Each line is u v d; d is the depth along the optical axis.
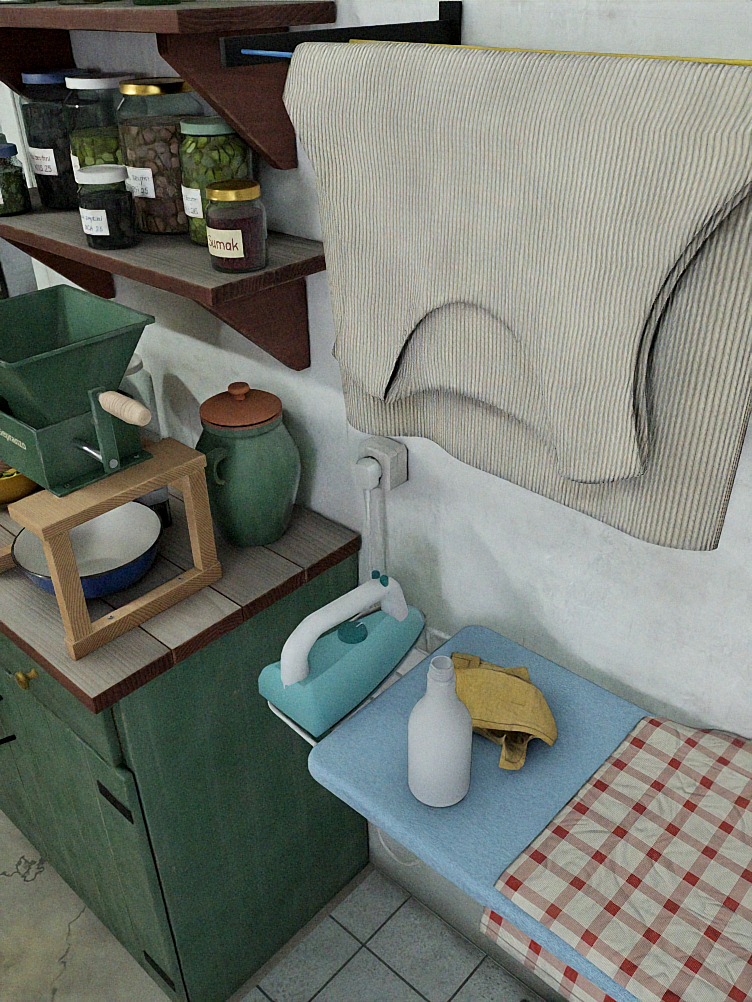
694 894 0.906
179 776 1.347
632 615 1.145
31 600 1.328
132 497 1.183
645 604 1.123
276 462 1.356
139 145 1.231
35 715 1.445
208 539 1.317
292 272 1.166
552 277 0.627
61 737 1.391
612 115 0.556
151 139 1.223
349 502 1.463
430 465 1.293
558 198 0.600
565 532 1.167
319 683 1.114
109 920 1.675
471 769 1.057
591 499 0.729
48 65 1.460
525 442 0.756
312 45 0.720
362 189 0.728
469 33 0.970
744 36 0.786
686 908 0.893
